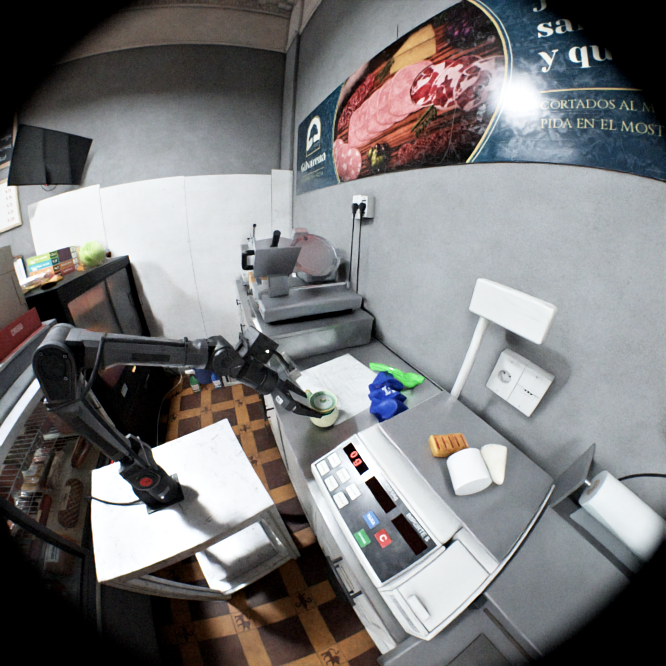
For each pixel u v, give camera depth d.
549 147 0.285
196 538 0.301
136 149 1.212
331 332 0.895
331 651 0.399
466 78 0.364
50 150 0.588
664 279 0.157
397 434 0.430
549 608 0.104
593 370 0.313
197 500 0.375
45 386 0.148
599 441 0.288
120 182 1.273
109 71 0.669
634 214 0.183
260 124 1.622
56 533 0.238
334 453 0.439
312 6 0.771
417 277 0.781
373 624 0.341
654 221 0.150
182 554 0.274
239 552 0.643
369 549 0.278
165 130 1.260
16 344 0.337
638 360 0.220
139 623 0.263
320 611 0.569
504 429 0.537
